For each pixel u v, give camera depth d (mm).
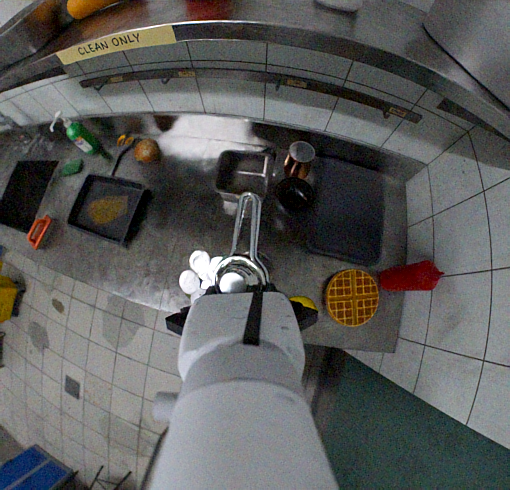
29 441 1133
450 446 290
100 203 687
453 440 292
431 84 145
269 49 369
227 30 153
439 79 135
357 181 684
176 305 615
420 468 334
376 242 633
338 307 569
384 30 143
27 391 1276
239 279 258
